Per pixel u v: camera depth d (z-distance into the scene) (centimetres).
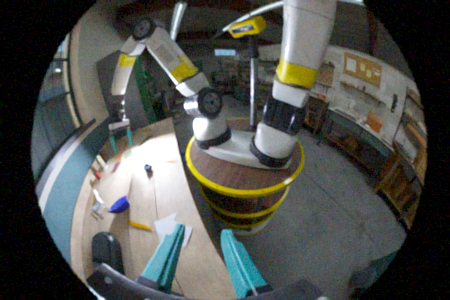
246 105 394.5
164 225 27.1
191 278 14.9
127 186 38.4
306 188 120.6
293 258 60.3
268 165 36.3
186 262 18.8
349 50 71.3
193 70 30.9
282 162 34.8
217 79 541.0
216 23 198.2
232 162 43.0
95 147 48.7
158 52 23.3
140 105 93.4
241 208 49.8
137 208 30.6
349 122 112.8
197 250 22.1
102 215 23.1
